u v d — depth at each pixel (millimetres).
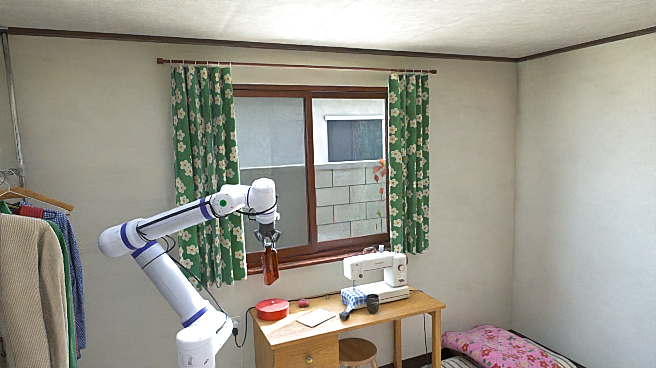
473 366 2821
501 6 1804
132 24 1892
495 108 3113
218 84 2181
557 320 3008
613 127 2541
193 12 1747
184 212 1755
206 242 2285
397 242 2737
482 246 3197
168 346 2333
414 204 2755
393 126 2666
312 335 2119
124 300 2219
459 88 2962
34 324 1449
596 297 2724
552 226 2985
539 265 3113
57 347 1490
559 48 2770
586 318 2800
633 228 2480
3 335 1430
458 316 3170
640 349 2497
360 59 2631
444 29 2168
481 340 2858
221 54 2292
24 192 1848
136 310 2247
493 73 3073
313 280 2652
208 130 2195
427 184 2828
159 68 2176
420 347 3052
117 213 2164
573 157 2796
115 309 2205
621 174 2519
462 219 3092
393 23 2020
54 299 1474
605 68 2558
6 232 1396
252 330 2522
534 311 3187
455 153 3005
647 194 2396
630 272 2516
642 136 2396
